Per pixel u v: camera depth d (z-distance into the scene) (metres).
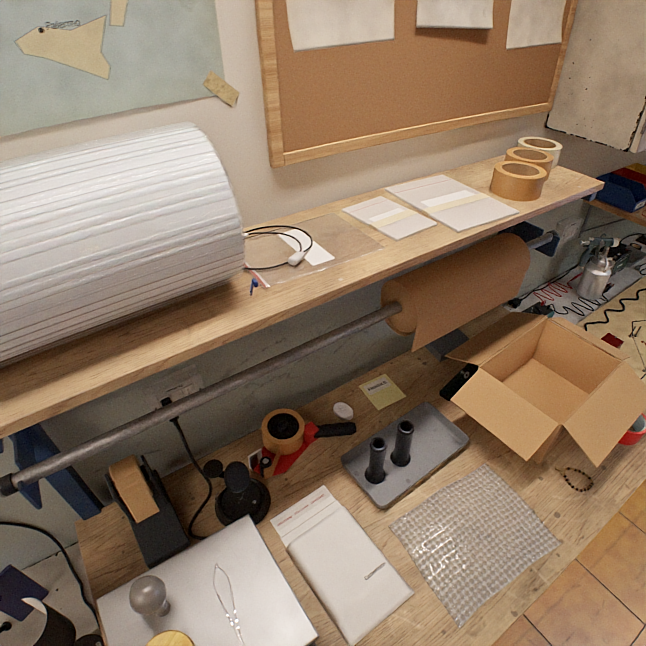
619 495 0.876
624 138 0.963
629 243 1.945
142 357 0.492
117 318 0.549
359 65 0.707
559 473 0.924
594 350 1.033
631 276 1.722
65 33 0.467
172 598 0.674
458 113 0.901
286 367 1.050
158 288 0.485
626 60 0.889
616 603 1.447
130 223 0.427
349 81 0.714
